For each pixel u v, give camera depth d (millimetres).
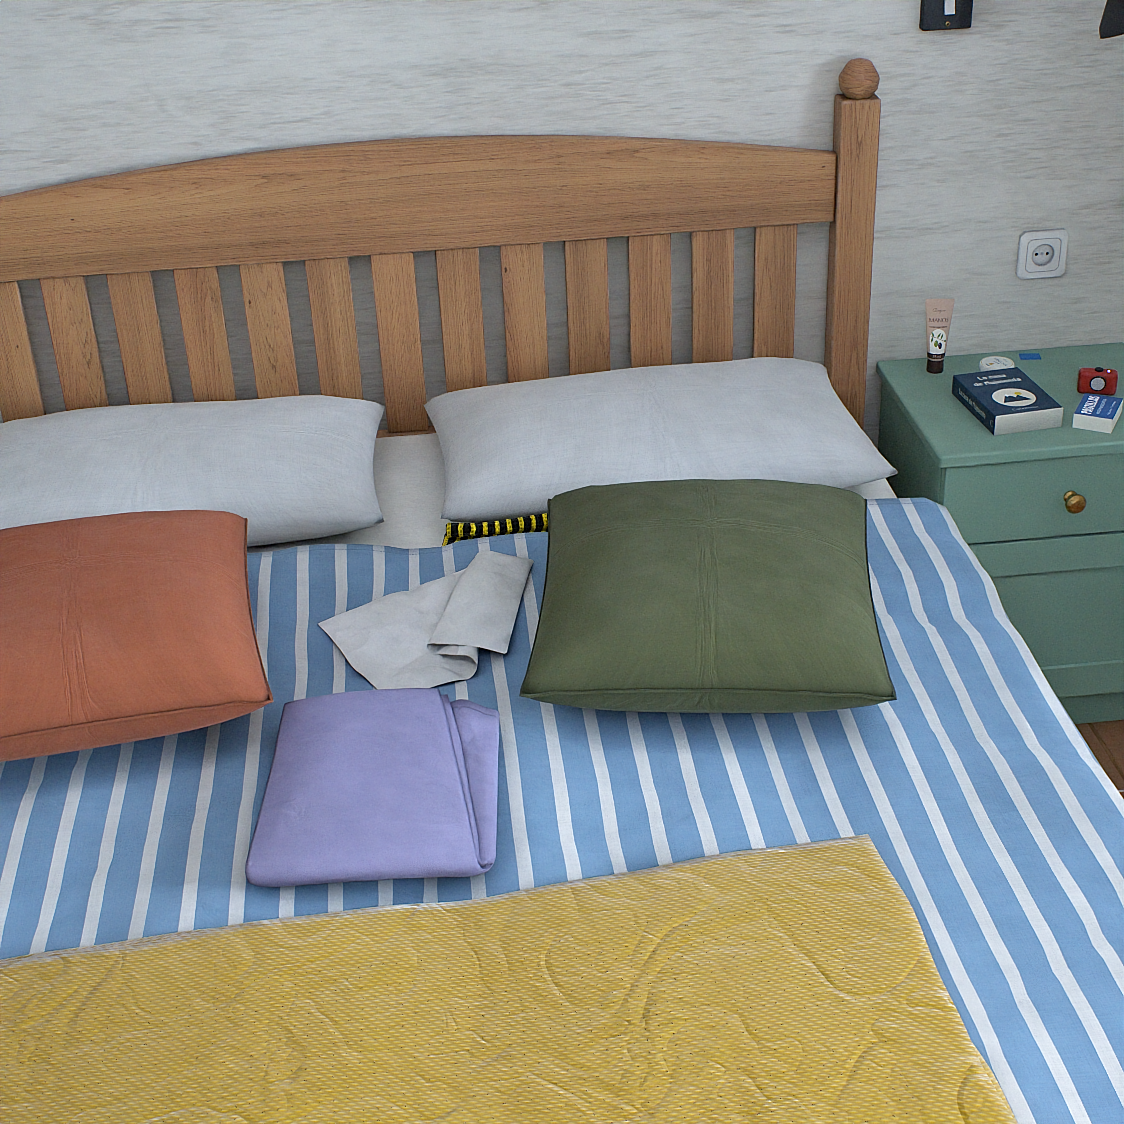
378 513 2459
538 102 2688
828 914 1691
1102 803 1847
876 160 2729
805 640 1907
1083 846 1791
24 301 2761
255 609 2232
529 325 2825
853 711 2018
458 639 2152
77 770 1980
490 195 2701
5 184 2665
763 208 2759
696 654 1912
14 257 2671
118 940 1726
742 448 2503
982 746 1966
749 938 1666
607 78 2681
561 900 1732
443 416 2684
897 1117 1461
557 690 1928
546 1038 1568
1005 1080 1509
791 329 2877
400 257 2743
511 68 2657
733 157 2712
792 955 1642
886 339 2954
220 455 2494
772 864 1762
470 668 2142
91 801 1928
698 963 1638
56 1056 1569
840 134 2703
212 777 1959
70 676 1896
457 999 1622
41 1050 1576
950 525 2385
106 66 2593
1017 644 2135
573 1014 1592
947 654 2117
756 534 2014
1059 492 2698
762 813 1871
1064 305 2957
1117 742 2924
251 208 2672
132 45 2581
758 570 1964
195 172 2634
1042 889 1736
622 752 1976
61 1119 1503
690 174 2718
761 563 1973
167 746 2016
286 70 2623
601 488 2187
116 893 1790
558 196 2713
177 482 2454
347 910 1729
